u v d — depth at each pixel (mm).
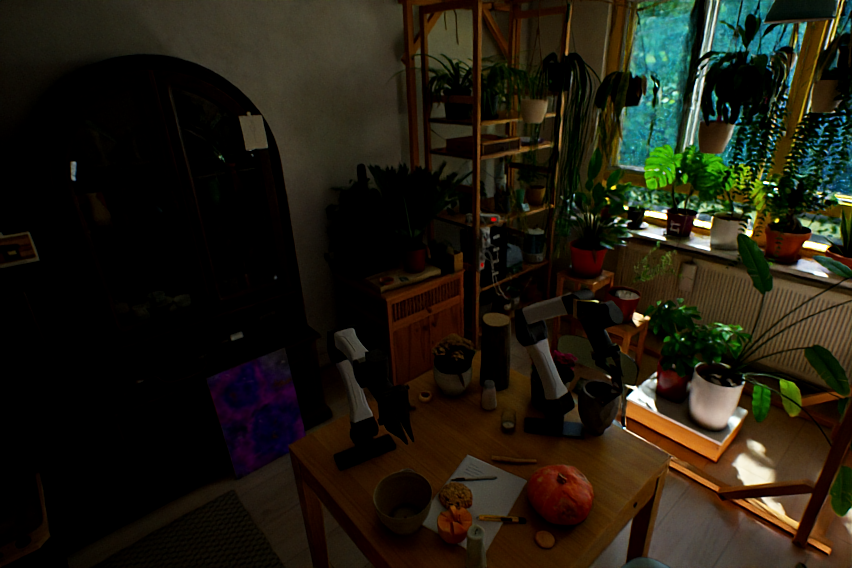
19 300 1778
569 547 1252
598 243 3065
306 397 2729
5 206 1758
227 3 2324
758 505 2181
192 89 1970
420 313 2971
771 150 2290
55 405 1958
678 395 2670
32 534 1562
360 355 1332
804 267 2706
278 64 2567
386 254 3237
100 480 2125
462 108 3022
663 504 2252
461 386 1798
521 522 1320
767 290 2217
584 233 3077
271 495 2365
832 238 4914
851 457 2427
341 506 1391
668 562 1992
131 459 2189
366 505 1391
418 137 3335
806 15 1516
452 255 3036
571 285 4163
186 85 1950
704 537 2091
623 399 2060
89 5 1994
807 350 2106
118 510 2206
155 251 2072
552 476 1344
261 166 2252
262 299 2466
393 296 2769
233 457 2422
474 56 2657
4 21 1846
